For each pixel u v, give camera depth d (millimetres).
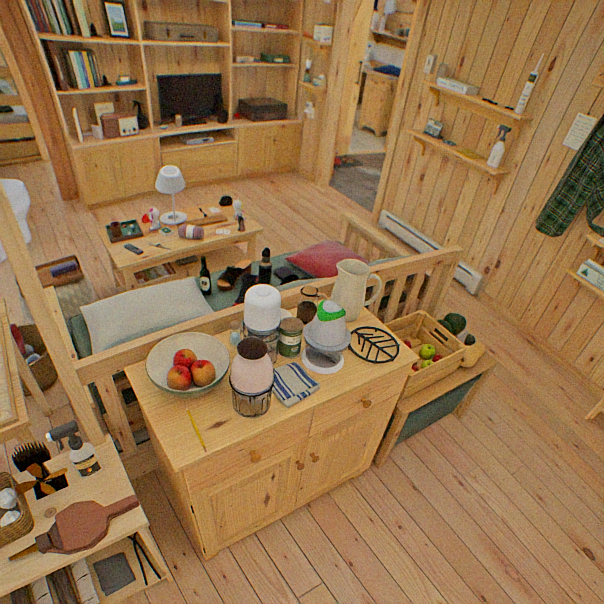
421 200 3296
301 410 1216
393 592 1704
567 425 2447
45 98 2984
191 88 3346
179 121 3424
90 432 1235
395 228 3606
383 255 2417
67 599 1367
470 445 2256
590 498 2111
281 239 3429
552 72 2085
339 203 4054
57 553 1055
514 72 2239
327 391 1273
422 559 1812
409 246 3626
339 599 1664
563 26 1975
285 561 1745
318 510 1916
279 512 1719
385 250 2375
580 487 2152
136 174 3510
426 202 3263
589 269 2238
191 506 1242
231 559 1722
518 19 2118
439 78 2503
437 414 2125
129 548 1592
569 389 2669
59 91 2834
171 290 1943
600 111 1981
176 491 1460
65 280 2262
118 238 2388
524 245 2701
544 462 2238
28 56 2764
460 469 2147
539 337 2888
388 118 5813
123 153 3295
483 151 2636
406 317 1883
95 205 3542
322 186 4309
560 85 2079
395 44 5504
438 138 2772
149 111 3298
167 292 1926
